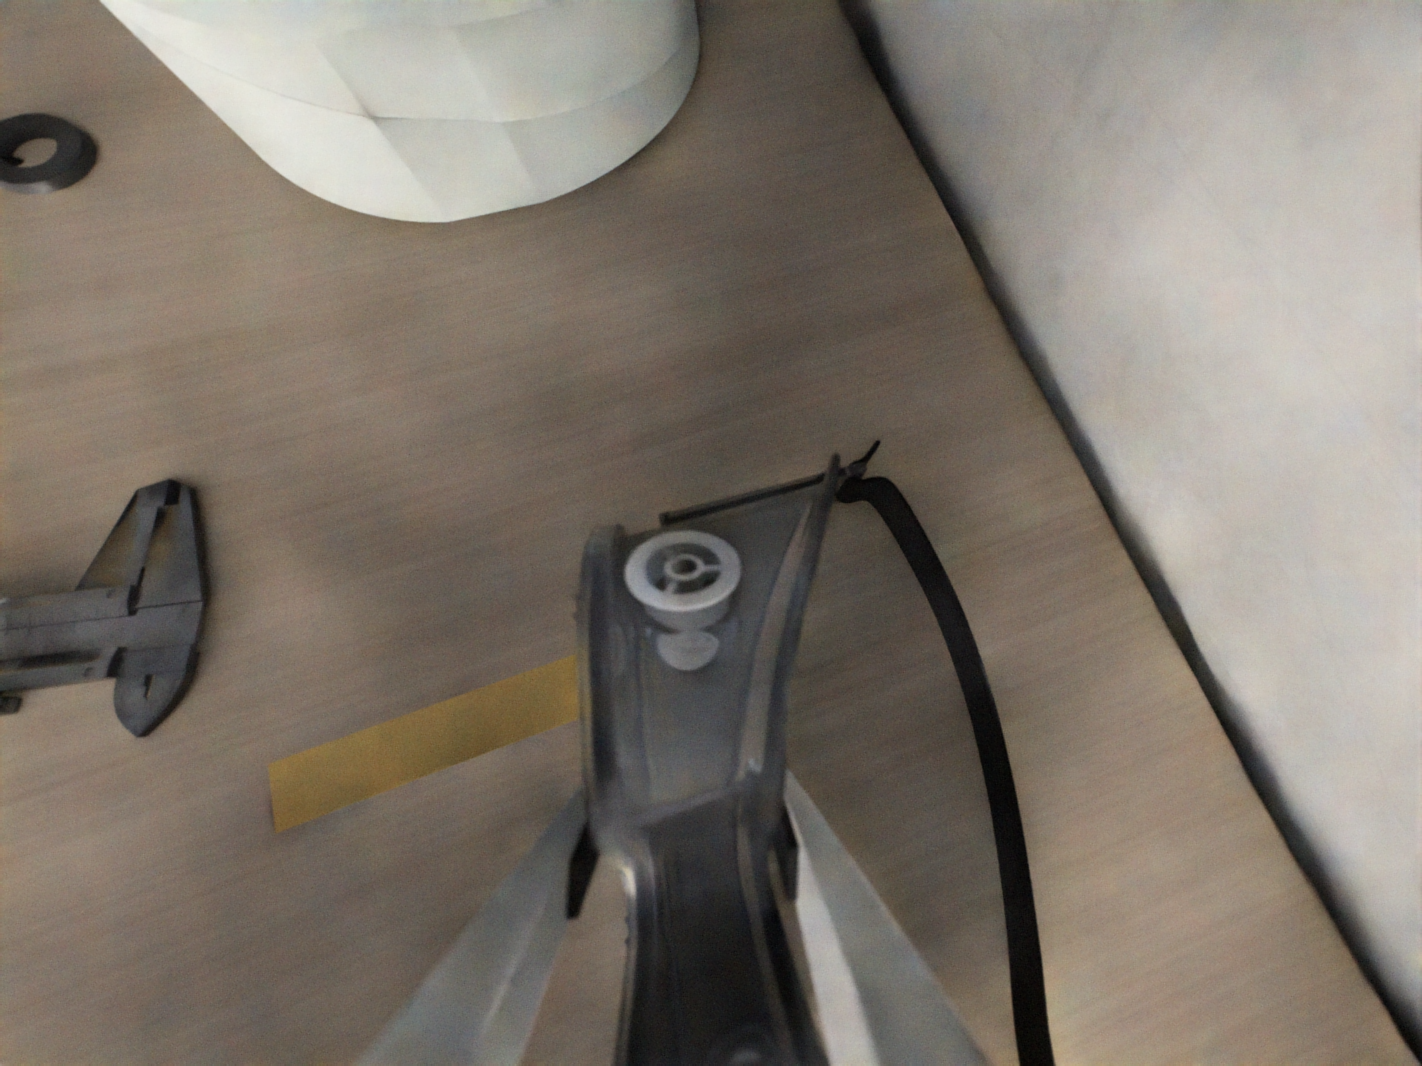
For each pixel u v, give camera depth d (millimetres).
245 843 156
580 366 198
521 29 166
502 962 65
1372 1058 155
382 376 194
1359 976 160
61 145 206
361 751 163
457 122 179
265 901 153
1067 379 206
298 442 186
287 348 195
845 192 222
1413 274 107
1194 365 154
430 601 175
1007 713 173
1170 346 159
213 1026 146
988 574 185
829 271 213
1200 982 157
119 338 193
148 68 221
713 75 235
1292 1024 156
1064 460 196
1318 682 152
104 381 189
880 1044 56
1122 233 162
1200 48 128
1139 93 144
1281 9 113
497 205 206
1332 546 136
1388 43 101
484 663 171
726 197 219
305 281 202
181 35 158
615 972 152
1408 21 99
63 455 182
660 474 189
